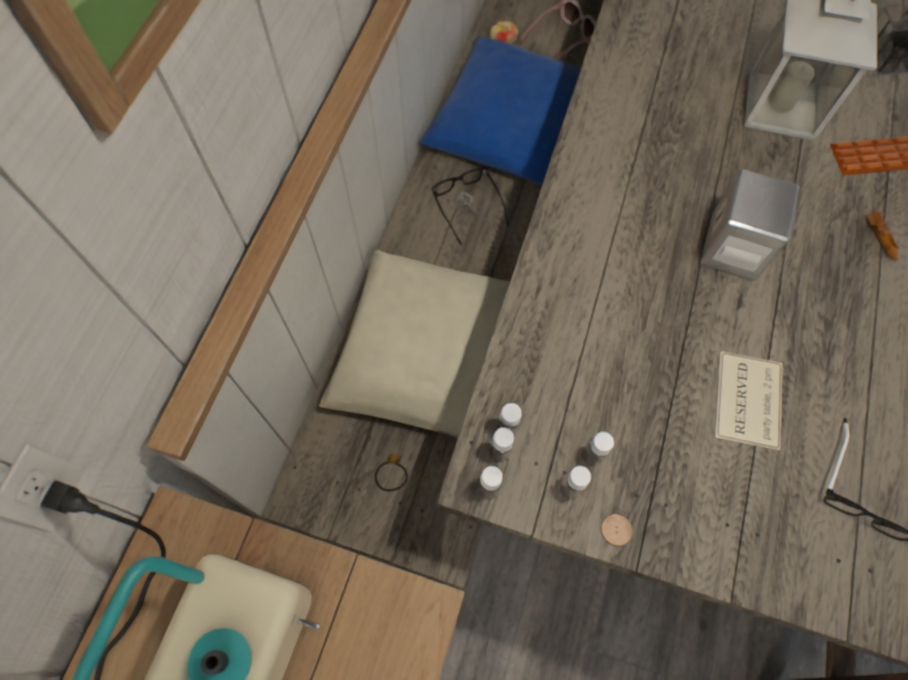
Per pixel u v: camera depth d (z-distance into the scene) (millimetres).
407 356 1340
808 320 1173
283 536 916
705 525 1034
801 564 1012
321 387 1425
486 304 1392
